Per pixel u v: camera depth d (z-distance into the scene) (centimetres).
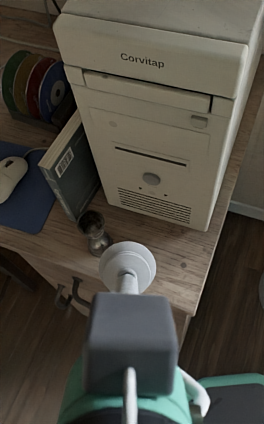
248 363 122.5
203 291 134.1
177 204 56.9
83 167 60.0
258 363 122.2
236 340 125.9
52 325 133.6
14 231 67.1
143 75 35.9
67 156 53.9
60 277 80.0
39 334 132.6
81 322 133.2
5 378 127.2
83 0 35.7
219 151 42.0
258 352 123.7
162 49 32.4
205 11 33.5
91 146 51.0
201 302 132.5
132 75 36.4
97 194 69.0
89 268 62.8
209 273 136.8
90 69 40.2
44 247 65.2
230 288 133.7
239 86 33.5
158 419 11.3
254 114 73.8
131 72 36.1
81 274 63.6
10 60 69.2
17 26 92.1
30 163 72.9
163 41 32.3
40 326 133.8
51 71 67.7
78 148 56.0
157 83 38.4
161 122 41.1
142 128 43.2
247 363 122.5
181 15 33.6
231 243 141.1
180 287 60.0
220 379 98.9
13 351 131.1
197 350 125.6
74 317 134.2
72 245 64.9
